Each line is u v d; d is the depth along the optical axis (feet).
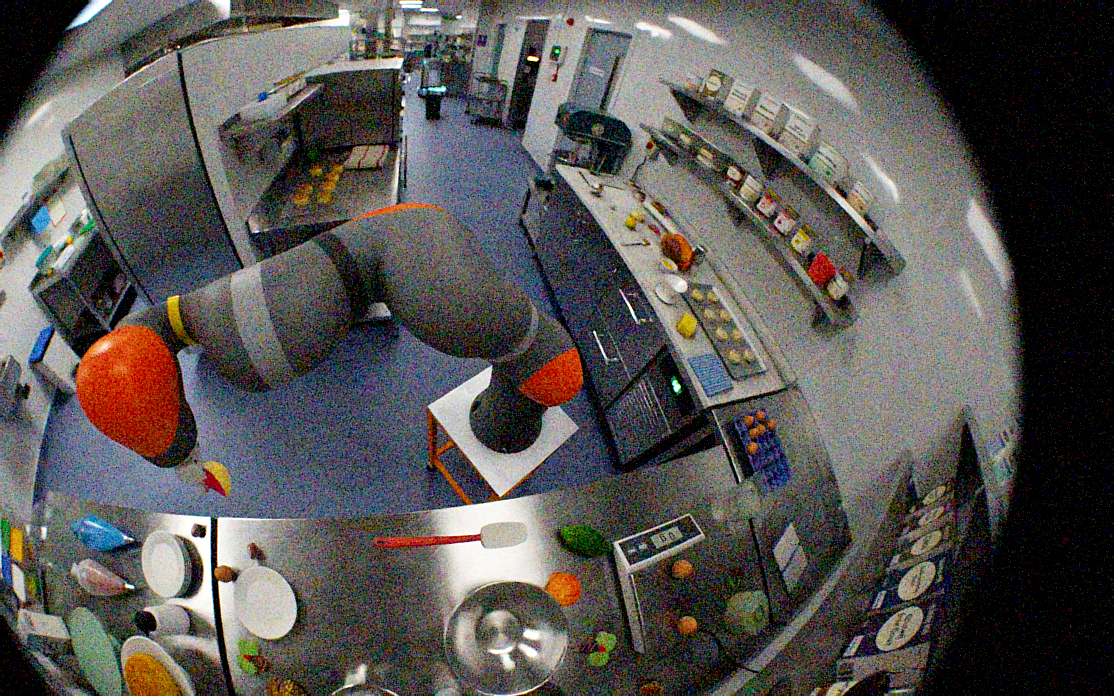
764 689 0.534
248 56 2.218
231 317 0.768
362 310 1.169
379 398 5.879
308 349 0.934
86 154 1.204
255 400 5.394
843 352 2.685
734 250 4.469
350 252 1.028
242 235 3.582
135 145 1.701
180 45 4.400
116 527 1.477
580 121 5.814
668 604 1.831
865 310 2.231
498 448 3.180
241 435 4.988
